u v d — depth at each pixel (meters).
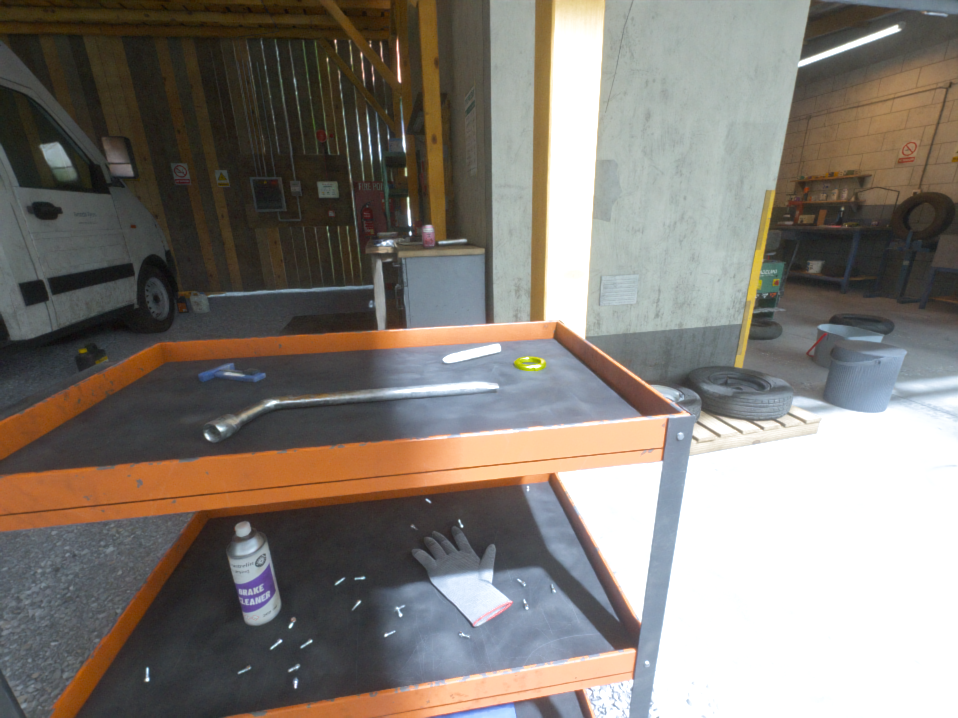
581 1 0.759
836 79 6.179
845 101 6.089
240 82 5.794
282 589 0.711
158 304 4.426
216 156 6.009
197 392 0.634
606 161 2.106
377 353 0.798
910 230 5.100
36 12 4.764
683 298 2.447
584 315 0.952
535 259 0.955
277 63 5.808
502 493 0.944
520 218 2.102
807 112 6.632
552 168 0.838
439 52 3.134
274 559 0.774
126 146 3.593
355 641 0.621
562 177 0.847
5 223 2.655
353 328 4.487
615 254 2.271
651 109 2.077
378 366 0.729
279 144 6.125
